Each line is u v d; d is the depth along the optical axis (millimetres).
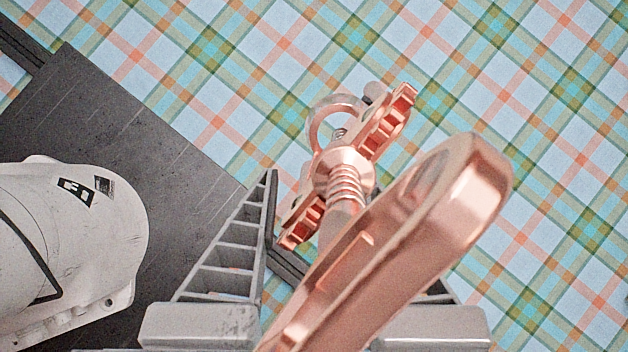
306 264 470
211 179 462
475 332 109
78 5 498
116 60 498
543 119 520
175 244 457
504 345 507
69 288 353
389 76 513
